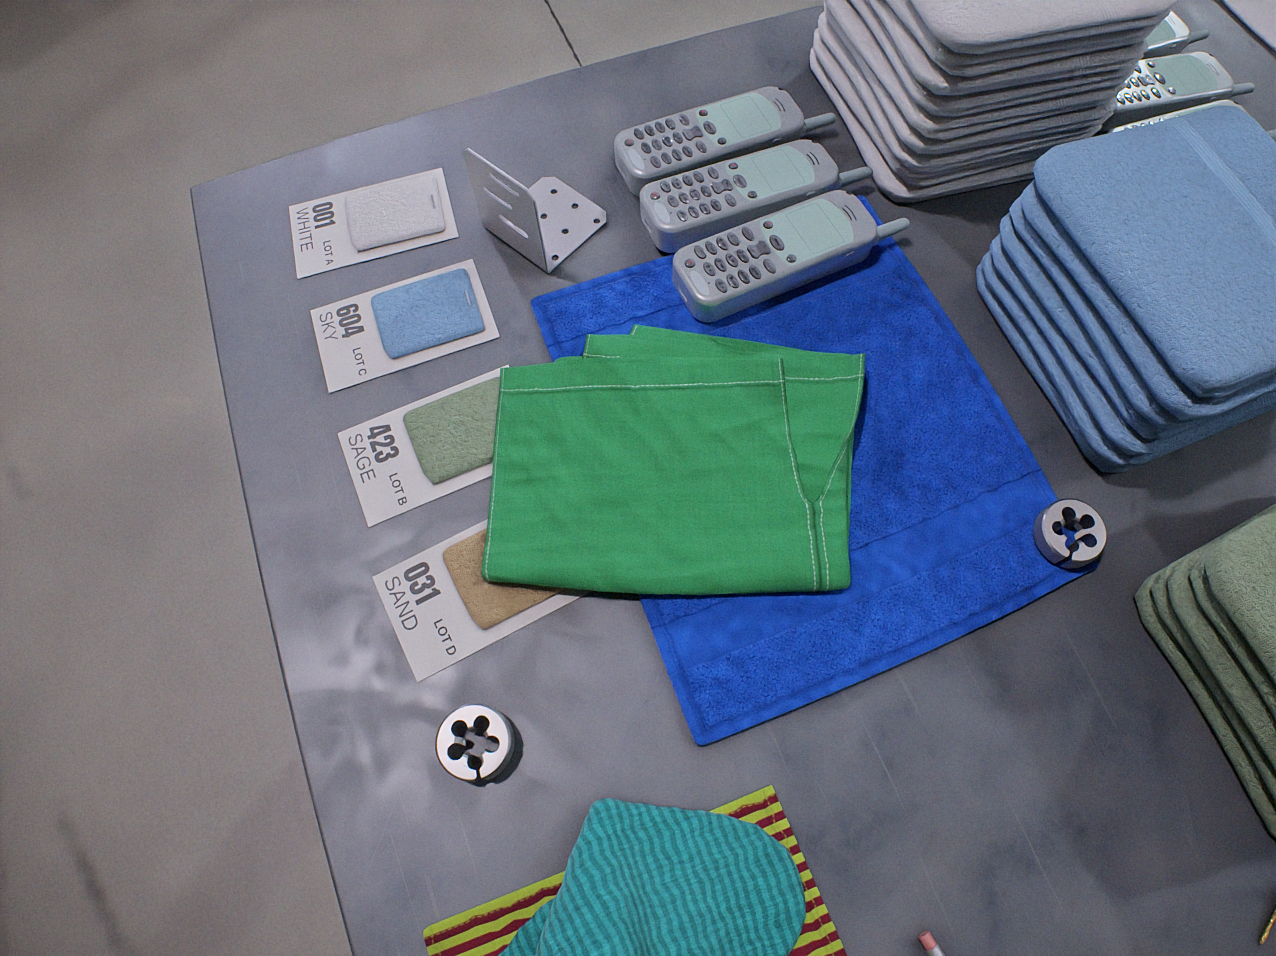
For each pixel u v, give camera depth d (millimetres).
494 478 446
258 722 1110
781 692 402
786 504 432
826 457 445
